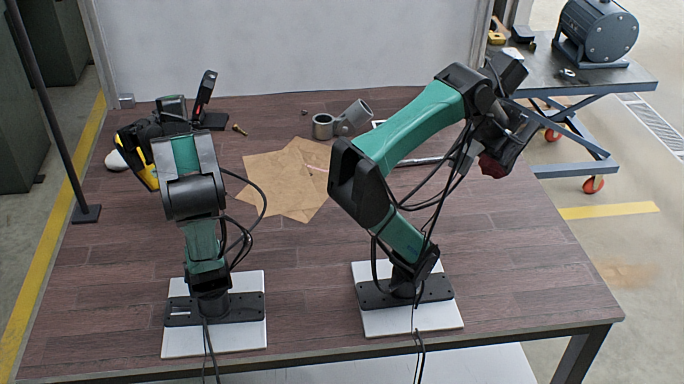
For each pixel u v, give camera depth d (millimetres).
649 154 2798
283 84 1809
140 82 1733
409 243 1023
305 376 1558
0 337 1919
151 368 1038
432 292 1155
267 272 1220
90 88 3266
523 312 1141
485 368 1581
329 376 1559
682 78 3431
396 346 1094
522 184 1466
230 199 1409
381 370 1575
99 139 1610
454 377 1559
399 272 1113
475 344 1144
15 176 2453
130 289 1179
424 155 1562
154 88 1755
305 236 1308
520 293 1180
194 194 818
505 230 1329
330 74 1807
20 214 2411
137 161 1184
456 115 881
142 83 1736
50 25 3042
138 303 1151
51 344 1071
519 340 1157
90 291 1174
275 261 1246
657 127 2998
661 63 3586
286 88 1821
